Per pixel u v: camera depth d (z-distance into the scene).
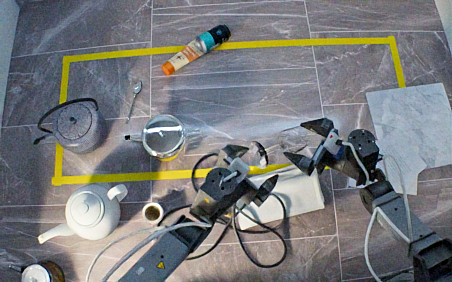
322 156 0.937
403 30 1.294
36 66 1.284
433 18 1.309
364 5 1.325
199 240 0.779
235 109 1.220
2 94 1.238
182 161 1.177
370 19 1.308
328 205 1.129
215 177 0.778
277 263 1.079
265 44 1.283
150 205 1.103
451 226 1.098
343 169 0.923
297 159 0.961
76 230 1.027
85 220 1.006
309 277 1.072
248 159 1.174
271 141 1.189
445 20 1.276
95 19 1.330
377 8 1.321
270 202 1.094
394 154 1.166
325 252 1.091
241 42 1.287
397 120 1.199
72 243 1.111
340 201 1.132
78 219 1.007
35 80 1.268
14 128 1.220
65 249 1.106
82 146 1.124
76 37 1.311
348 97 1.225
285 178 1.108
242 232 1.107
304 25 1.303
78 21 1.330
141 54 1.283
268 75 1.251
